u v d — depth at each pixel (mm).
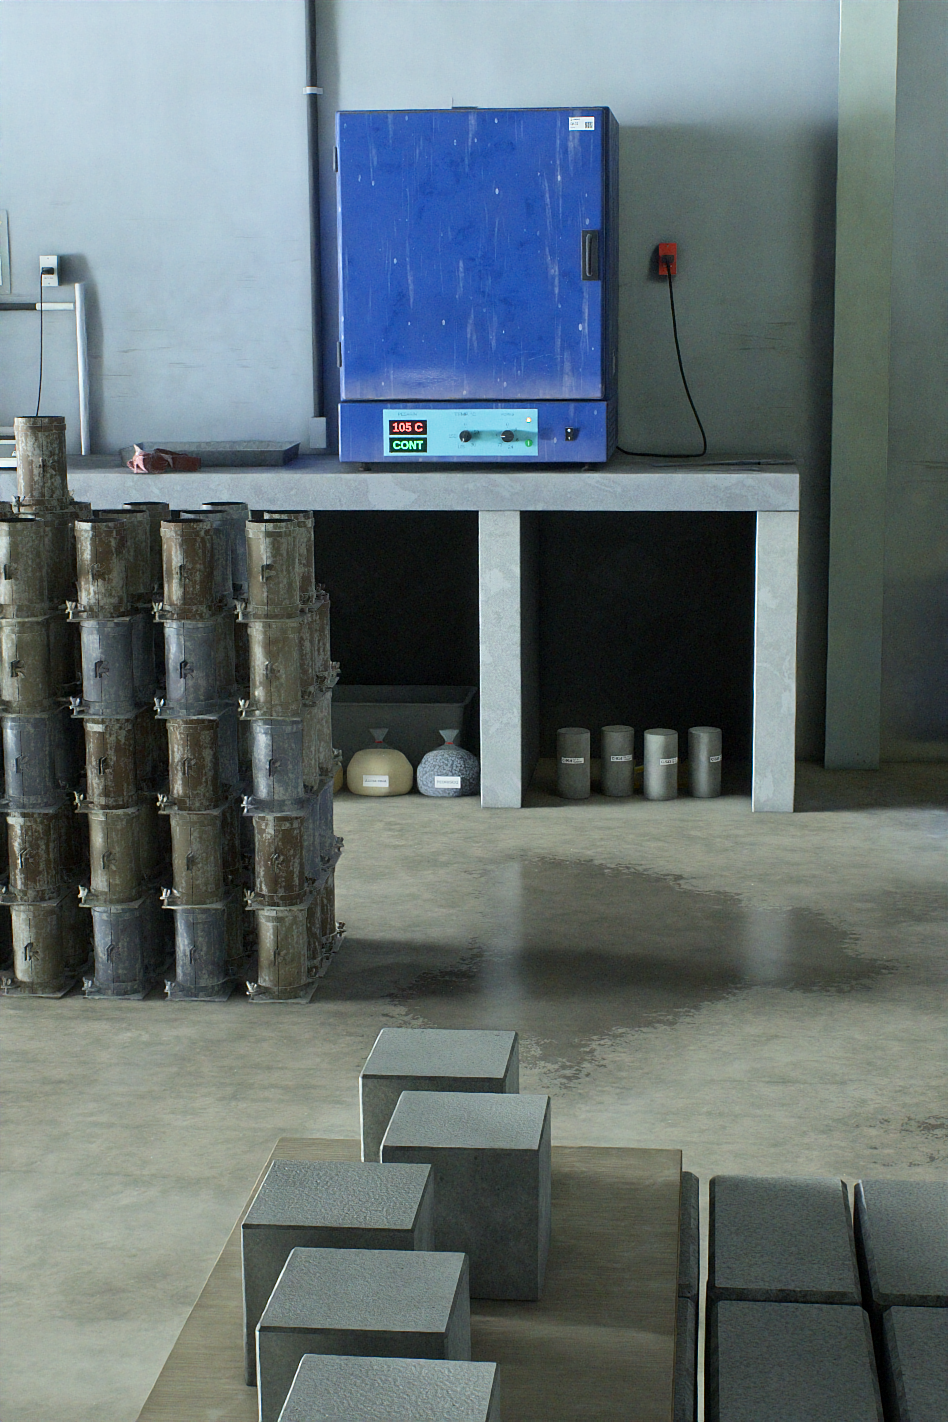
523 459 6382
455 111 6218
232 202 7051
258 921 4815
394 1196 1314
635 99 6871
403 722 6959
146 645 4918
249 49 6957
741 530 7074
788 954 5125
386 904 5572
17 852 4819
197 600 4678
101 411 7217
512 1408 1267
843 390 6846
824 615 7110
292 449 6861
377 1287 1195
